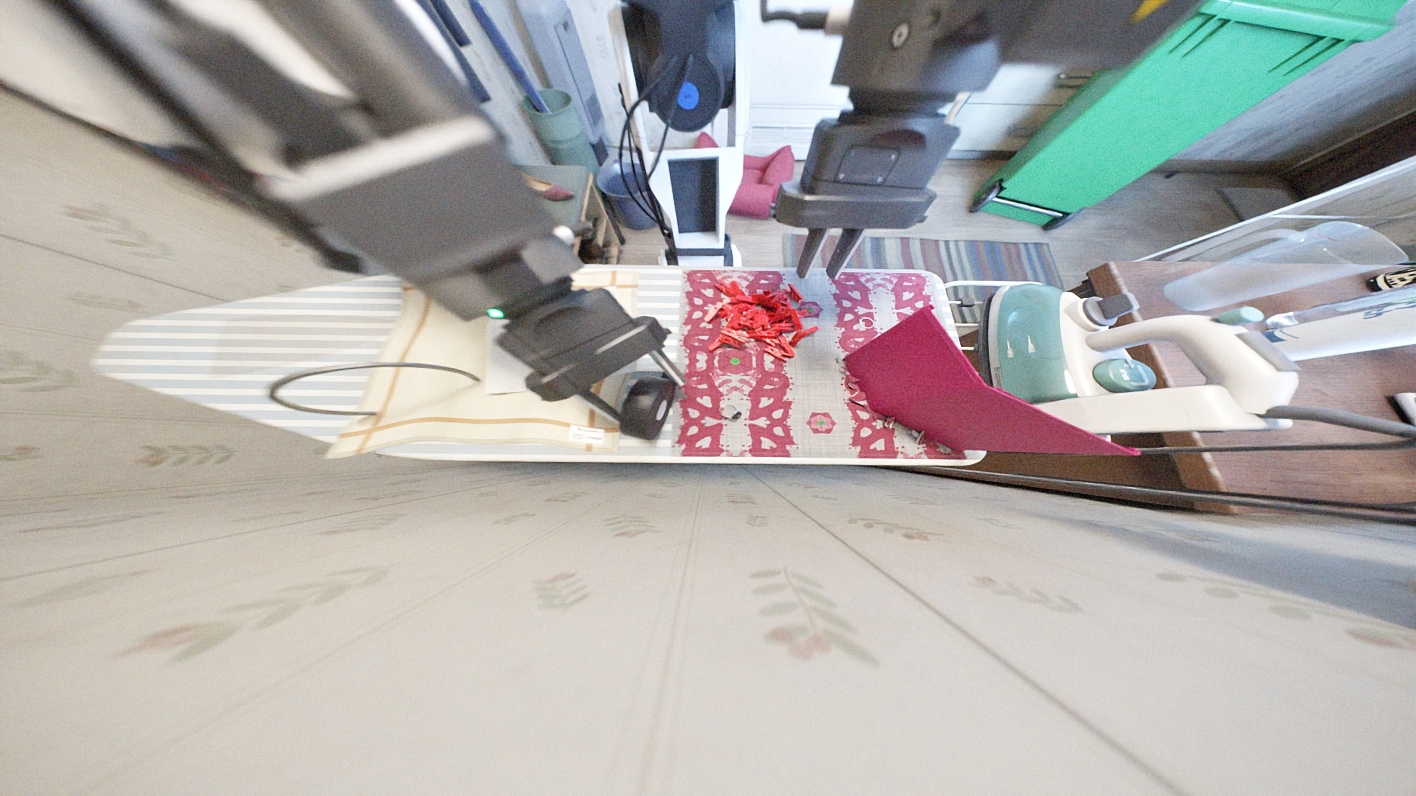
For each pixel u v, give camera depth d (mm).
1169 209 1545
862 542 221
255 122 87
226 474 435
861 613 128
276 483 480
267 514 284
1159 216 1529
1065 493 464
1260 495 206
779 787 63
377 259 56
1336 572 176
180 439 397
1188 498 197
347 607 129
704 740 73
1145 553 205
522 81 989
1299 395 318
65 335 325
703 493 428
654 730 75
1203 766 68
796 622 121
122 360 316
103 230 344
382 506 323
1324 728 78
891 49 124
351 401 305
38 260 311
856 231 220
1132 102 981
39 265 312
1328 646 110
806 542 220
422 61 82
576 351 177
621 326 184
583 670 95
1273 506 167
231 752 69
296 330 329
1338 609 136
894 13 116
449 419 299
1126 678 94
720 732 75
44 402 315
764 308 343
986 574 169
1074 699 86
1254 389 186
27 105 305
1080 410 251
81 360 333
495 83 946
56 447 322
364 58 78
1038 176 1255
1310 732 77
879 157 167
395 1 78
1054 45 77
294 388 308
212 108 81
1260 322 347
